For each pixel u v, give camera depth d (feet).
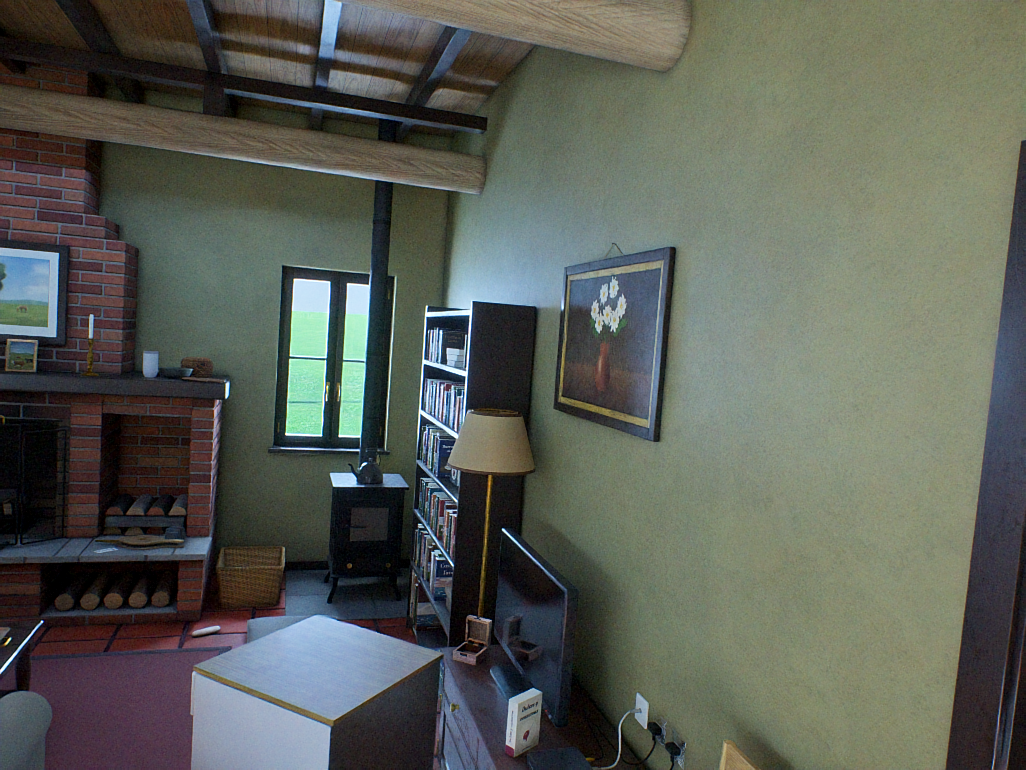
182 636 13.819
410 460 18.539
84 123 12.673
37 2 11.849
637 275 8.058
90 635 13.545
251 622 13.956
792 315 5.601
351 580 17.459
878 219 4.826
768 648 5.678
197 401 15.126
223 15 11.813
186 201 16.509
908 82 4.645
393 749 7.248
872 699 4.677
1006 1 4.025
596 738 7.763
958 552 4.140
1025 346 3.776
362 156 14.036
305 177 17.203
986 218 4.076
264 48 13.116
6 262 14.336
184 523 15.564
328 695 6.773
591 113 9.632
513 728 7.326
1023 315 3.794
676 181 7.402
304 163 13.888
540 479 10.815
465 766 8.597
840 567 4.997
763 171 6.036
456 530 11.199
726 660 6.192
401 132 16.515
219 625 14.407
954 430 4.203
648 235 7.925
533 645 8.329
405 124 15.849
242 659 7.360
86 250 14.820
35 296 14.531
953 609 4.153
